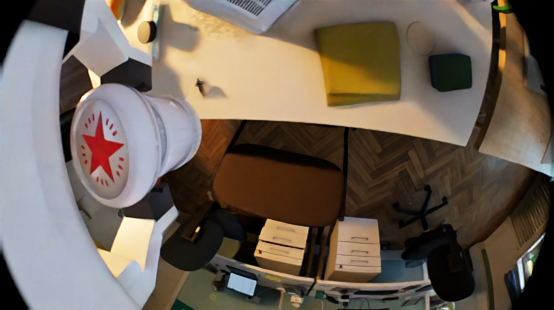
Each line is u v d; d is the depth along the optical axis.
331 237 1.785
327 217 0.451
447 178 0.977
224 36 0.283
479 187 0.849
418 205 1.248
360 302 1.392
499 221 0.853
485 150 0.203
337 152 1.203
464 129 0.222
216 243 1.077
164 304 1.546
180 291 1.635
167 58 0.339
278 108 0.355
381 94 0.264
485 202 0.878
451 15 0.111
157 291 1.688
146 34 0.264
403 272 1.524
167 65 0.352
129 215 0.050
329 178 0.521
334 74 0.272
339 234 1.416
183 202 2.528
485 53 0.104
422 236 0.889
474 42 0.110
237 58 0.308
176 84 0.382
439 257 0.656
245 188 0.512
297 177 0.530
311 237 1.876
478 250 1.137
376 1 0.169
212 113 0.409
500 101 0.124
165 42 0.311
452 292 0.397
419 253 0.936
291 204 0.479
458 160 0.850
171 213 0.061
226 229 1.408
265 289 1.709
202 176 1.879
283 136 1.257
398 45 0.191
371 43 0.203
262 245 1.416
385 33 0.188
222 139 1.444
